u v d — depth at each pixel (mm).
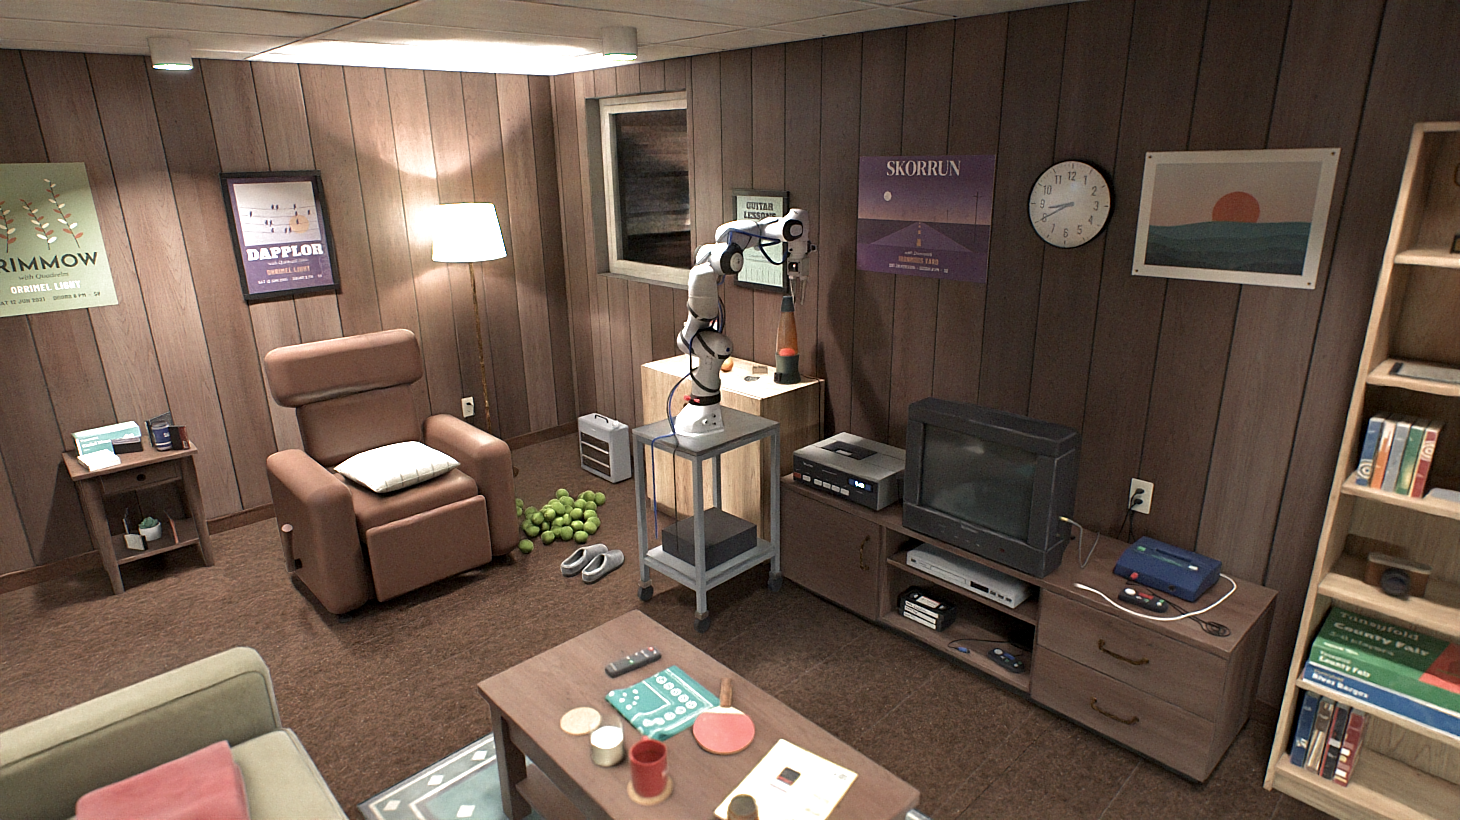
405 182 4391
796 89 3492
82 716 1873
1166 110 2468
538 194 4942
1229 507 2586
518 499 4301
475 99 4555
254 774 1914
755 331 4012
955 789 2407
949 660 3000
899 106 3142
